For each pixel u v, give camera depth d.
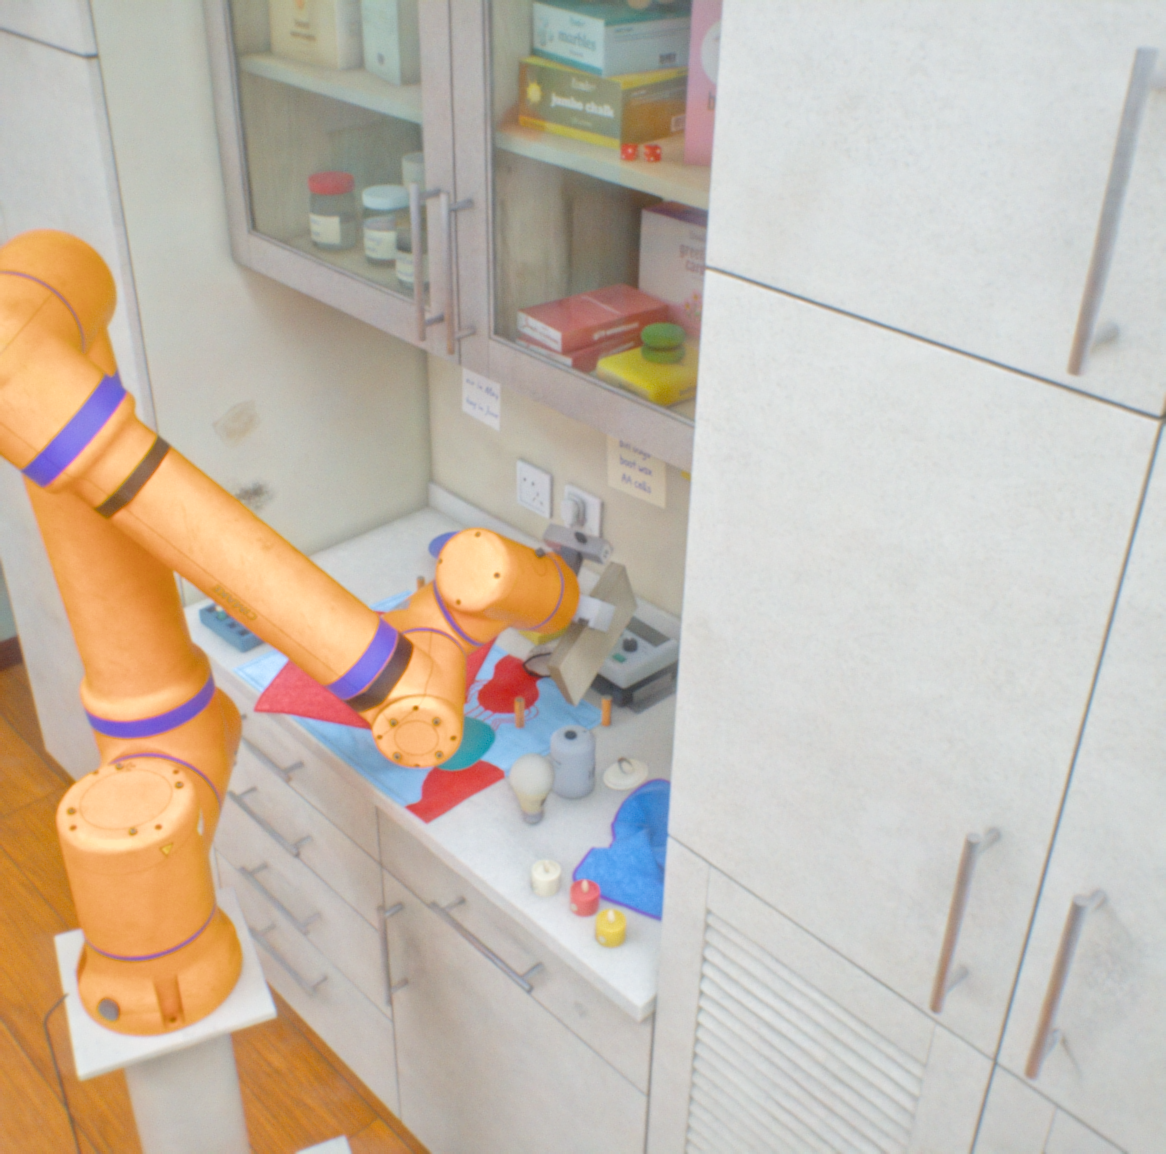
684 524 2.101
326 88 1.817
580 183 1.766
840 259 1.039
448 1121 2.188
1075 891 1.085
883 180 0.987
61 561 1.539
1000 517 1.014
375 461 2.463
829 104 0.998
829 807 1.264
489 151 1.574
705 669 1.325
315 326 2.257
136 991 1.610
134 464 1.342
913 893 1.222
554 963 1.751
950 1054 1.260
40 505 1.505
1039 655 1.031
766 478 1.176
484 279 1.657
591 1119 1.825
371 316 1.867
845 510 1.123
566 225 1.778
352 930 2.204
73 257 1.435
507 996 1.881
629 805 1.858
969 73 0.909
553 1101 1.890
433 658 1.544
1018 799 1.095
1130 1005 1.085
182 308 2.073
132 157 1.926
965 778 1.129
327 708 2.054
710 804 1.394
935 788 1.157
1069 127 0.872
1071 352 0.879
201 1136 1.786
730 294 1.133
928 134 0.947
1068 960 1.061
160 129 1.939
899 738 1.168
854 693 1.189
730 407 1.178
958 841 1.159
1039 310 0.932
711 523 1.247
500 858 1.791
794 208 1.054
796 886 1.339
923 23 0.921
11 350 1.270
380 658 1.472
